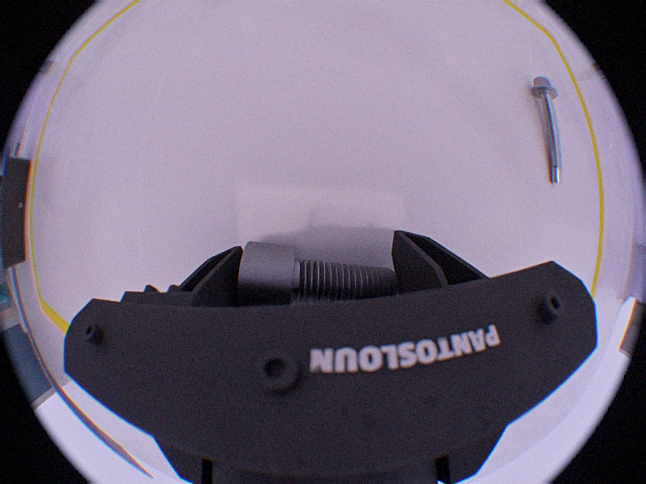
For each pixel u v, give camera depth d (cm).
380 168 10.1
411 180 10.1
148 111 9.7
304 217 10.4
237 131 9.9
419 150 9.9
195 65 9.2
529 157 9.5
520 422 13.4
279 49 9.1
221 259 8.8
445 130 9.6
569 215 9.8
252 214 10.5
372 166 10.0
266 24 8.8
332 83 9.5
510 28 7.1
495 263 10.5
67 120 9.2
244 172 10.2
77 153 9.9
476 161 9.8
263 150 10.0
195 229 10.6
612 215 9.0
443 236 10.4
